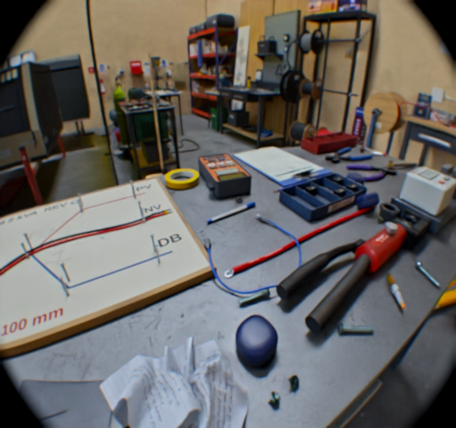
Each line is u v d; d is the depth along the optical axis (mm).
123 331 328
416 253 457
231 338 322
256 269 431
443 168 619
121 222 531
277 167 837
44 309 331
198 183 743
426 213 508
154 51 6020
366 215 581
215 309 362
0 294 345
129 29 5502
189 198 660
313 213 550
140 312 356
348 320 340
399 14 2295
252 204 610
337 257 429
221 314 354
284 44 3710
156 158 3097
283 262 446
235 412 244
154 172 3307
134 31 5579
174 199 656
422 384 1005
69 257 431
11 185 2833
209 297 380
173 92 4589
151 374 244
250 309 361
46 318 318
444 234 508
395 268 425
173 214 558
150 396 231
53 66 3588
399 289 364
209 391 235
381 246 408
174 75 6461
